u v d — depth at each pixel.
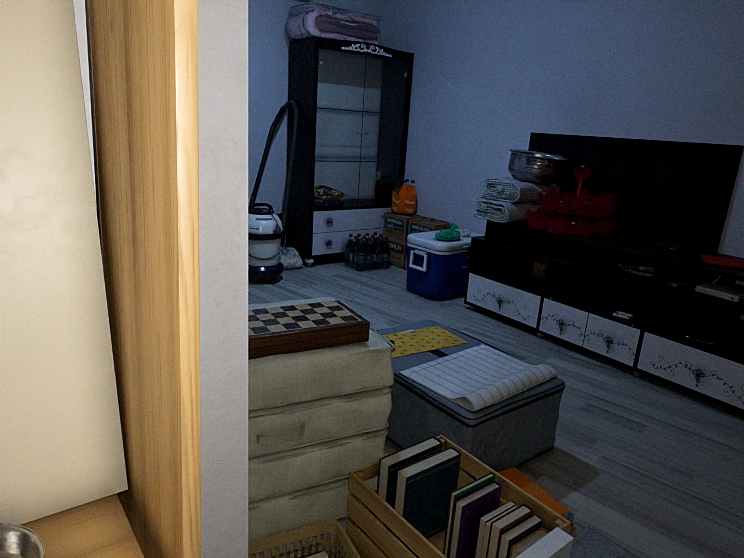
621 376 2.791
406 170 4.802
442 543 1.563
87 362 0.578
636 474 1.979
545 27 3.546
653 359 2.693
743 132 2.733
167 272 0.423
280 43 4.260
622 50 3.166
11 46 0.515
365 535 1.499
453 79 4.235
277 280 4.054
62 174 0.549
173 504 0.478
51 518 0.566
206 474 0.811
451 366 2.056
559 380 2.011
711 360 2.479
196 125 0.381
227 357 0.781
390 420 2.046
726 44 2.747
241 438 0.832
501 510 1.433
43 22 0.528
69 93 0.547
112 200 0.547
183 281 0.405
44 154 0.538
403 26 4.614
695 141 2.914
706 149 2.859
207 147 0.686
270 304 1.827
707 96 2.843
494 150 3.998
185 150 0.381
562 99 3.510
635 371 2.775
